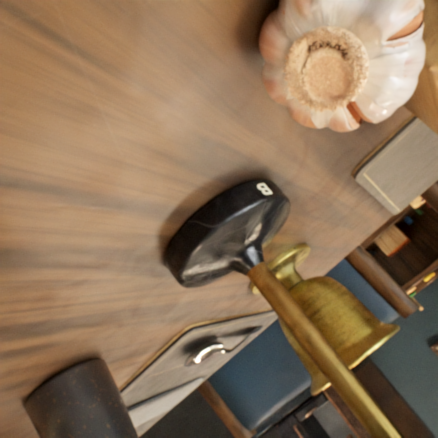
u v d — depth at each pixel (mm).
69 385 288
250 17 147
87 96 132
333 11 128
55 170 147
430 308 2663
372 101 138
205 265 244
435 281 2664
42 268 187
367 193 417
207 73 155
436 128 256
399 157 367
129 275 244
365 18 125
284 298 240
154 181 187
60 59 117
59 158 144
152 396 526
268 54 145
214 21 139
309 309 376
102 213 183
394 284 665
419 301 2695
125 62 130
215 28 141
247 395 770
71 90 126
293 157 253
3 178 136
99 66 126
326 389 2362
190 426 2591
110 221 191
